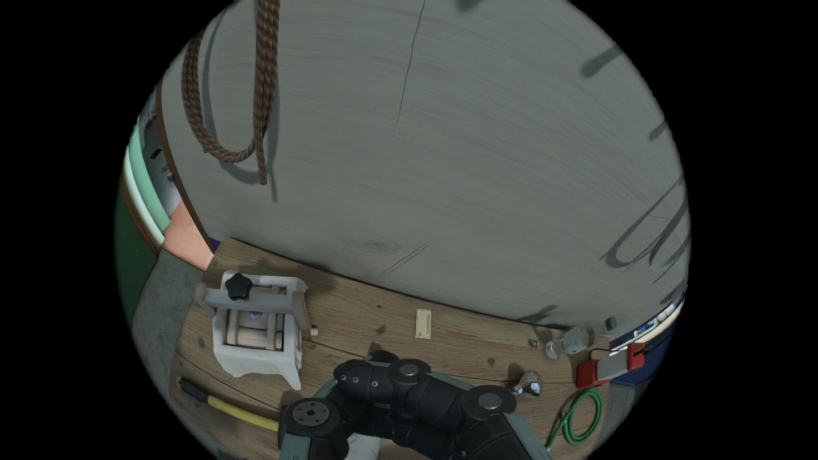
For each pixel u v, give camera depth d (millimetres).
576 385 554
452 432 85
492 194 367
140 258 953
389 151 343
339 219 481
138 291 942
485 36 199
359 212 455
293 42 228
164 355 870
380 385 107
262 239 604
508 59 213
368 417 115
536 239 421
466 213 408
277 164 394
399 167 362
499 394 89
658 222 304
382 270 601
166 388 736
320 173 397
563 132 261
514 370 557
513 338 608
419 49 226
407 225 459
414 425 107
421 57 234
